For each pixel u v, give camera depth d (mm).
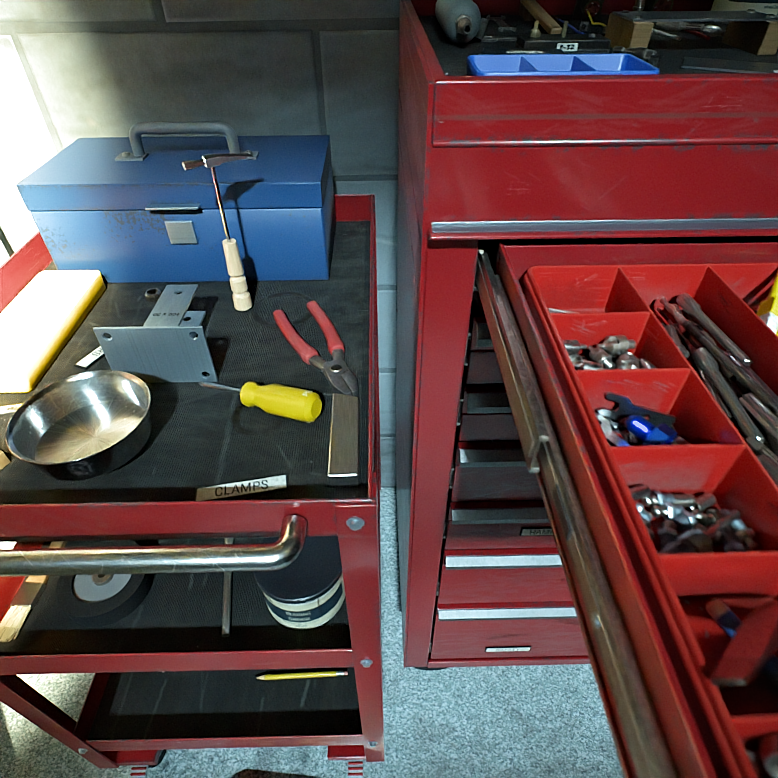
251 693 821
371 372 472
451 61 439
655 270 375
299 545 360
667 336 312
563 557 247
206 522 382
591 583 203
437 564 667
